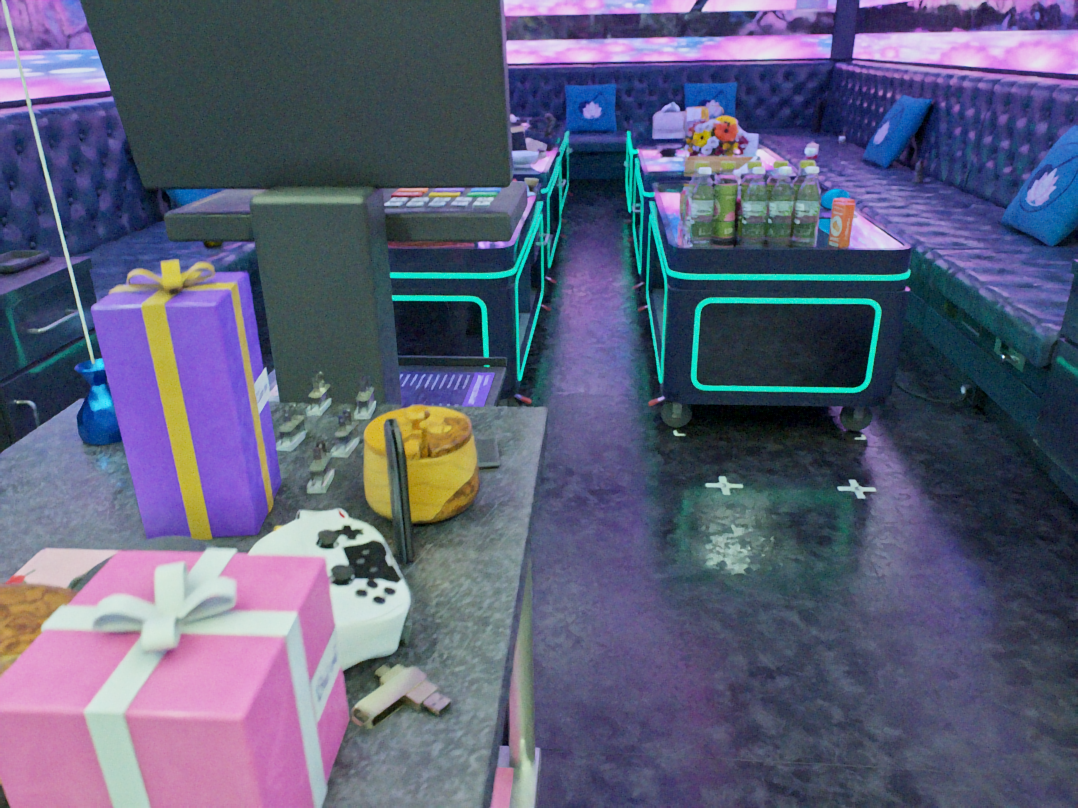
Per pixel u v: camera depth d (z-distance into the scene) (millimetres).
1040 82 3642
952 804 1340
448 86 974
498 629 624
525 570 734
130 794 397
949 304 2896
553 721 1519
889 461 2419
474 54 950
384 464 734
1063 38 3675
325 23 942
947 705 1538
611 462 2444
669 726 1503
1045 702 1540
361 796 488
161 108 1018
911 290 3269
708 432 2618
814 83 6919
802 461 2428
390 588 601
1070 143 3096
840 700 1554
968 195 3979
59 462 890
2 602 505
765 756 1436
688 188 2609
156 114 1023
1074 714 1512
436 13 926
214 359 678
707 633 1735
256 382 760
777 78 6927
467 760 511
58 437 948
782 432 2608
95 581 470
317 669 474
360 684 573
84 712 379
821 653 1673
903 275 2305
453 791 490
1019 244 3050
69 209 3227
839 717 1515
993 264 2798
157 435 703
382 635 574
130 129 1038
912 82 5075
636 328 3570
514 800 1125
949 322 2901
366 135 1019
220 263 3062
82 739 385
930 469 2370
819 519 2136
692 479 2341
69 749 388
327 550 636
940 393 2868
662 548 2027
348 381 1095
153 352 672
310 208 1005
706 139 3832
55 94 3403
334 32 947
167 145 1047
